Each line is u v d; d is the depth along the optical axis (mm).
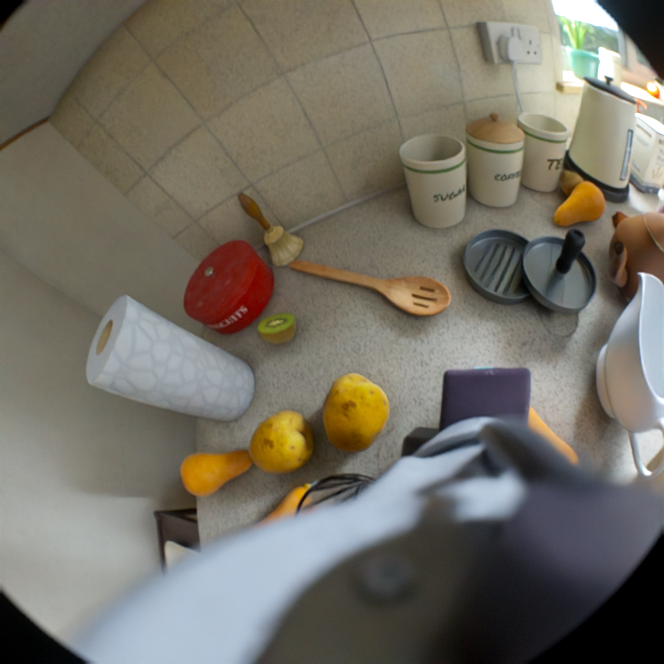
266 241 446
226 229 490
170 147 318
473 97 272
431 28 176
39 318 436
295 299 413
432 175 271
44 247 389
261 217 409
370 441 215
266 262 502
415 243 359
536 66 168
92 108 205
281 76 258
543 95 217
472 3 110
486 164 264
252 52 218
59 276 482
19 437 259
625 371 89
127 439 596
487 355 235
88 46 101
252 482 281
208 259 470
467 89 261
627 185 150
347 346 328
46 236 368
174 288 625
